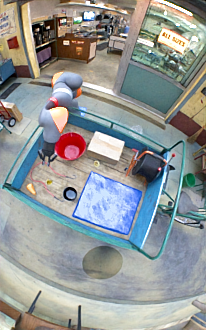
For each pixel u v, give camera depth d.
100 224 1.001
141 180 1.171
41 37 1.478
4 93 2.052
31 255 1.282
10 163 1.620
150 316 0.941
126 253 1.471
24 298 0.873
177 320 0.793
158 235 1.595
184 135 2.263
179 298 1.152
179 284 1.314
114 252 1.460
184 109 1.760
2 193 1.470
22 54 1.505
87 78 2.414
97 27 2.752
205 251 1.556
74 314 0.910
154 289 1.284
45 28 1.319
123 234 1.002
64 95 0.582
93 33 3.318
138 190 1.122
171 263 1.460
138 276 1.364
